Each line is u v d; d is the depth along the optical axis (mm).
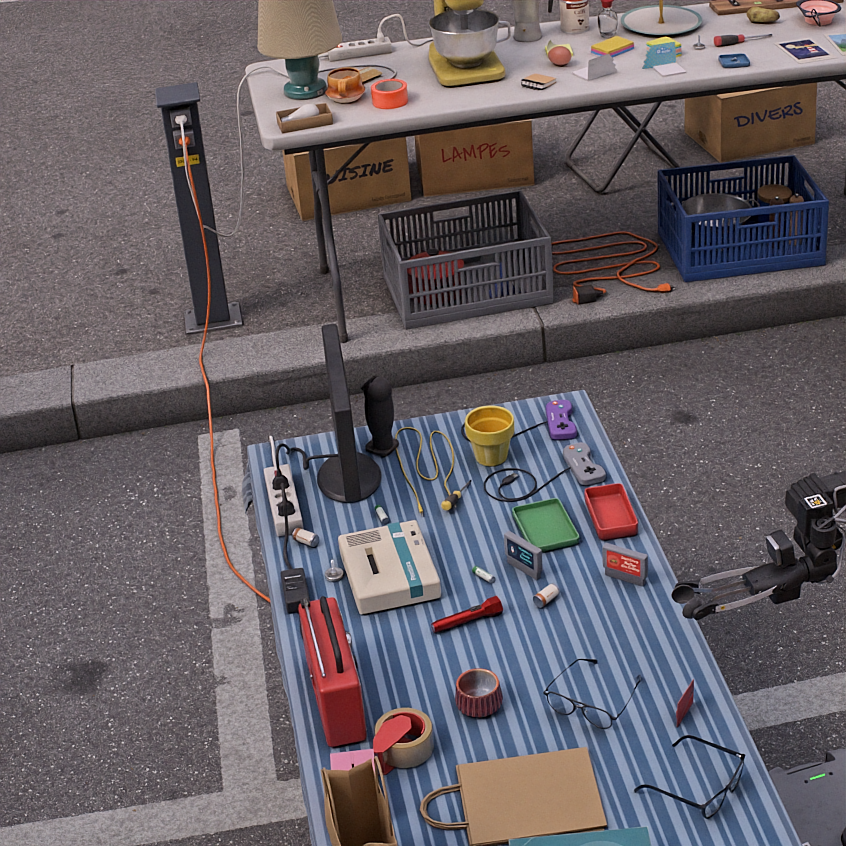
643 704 2868
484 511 3358
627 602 3094
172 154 4929
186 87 4876
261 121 4746
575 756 2764
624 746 2789
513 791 2711
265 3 4674
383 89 4799
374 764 2449
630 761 2759
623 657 2971
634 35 5081
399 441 3584
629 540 3244
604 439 3530
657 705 2863
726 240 5203
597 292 5216
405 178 5833
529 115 4788
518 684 2937
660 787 2705
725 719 2820
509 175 5884
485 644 3031
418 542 3211
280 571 3252
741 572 2871
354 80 4762
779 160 5443
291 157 5757
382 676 2983
